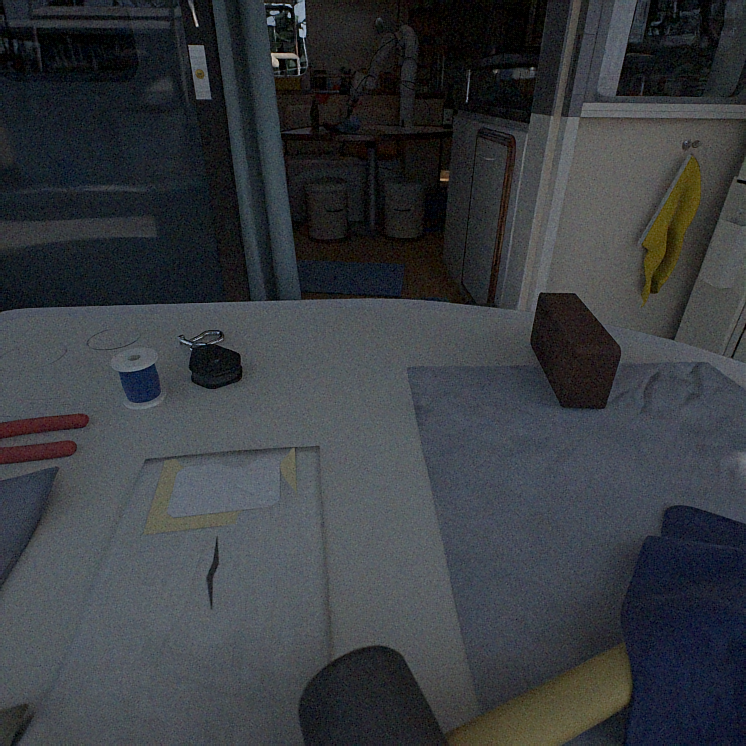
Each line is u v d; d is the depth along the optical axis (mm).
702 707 241
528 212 1670
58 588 308
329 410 479
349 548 337
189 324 646
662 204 1603
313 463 411
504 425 459
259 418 466
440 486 389
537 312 576
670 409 483
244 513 361
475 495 380
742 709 247
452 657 273
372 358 570
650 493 383
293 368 548
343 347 593
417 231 3527
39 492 365
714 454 425
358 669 212
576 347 448
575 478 398
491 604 301
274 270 1897
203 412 474
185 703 251
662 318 1885
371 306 704
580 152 1537
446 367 551
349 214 4010
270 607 297
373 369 548
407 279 2863
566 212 1633
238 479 391
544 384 522
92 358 565
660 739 230
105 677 261
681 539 341
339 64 4316
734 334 1591
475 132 2191
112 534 345
